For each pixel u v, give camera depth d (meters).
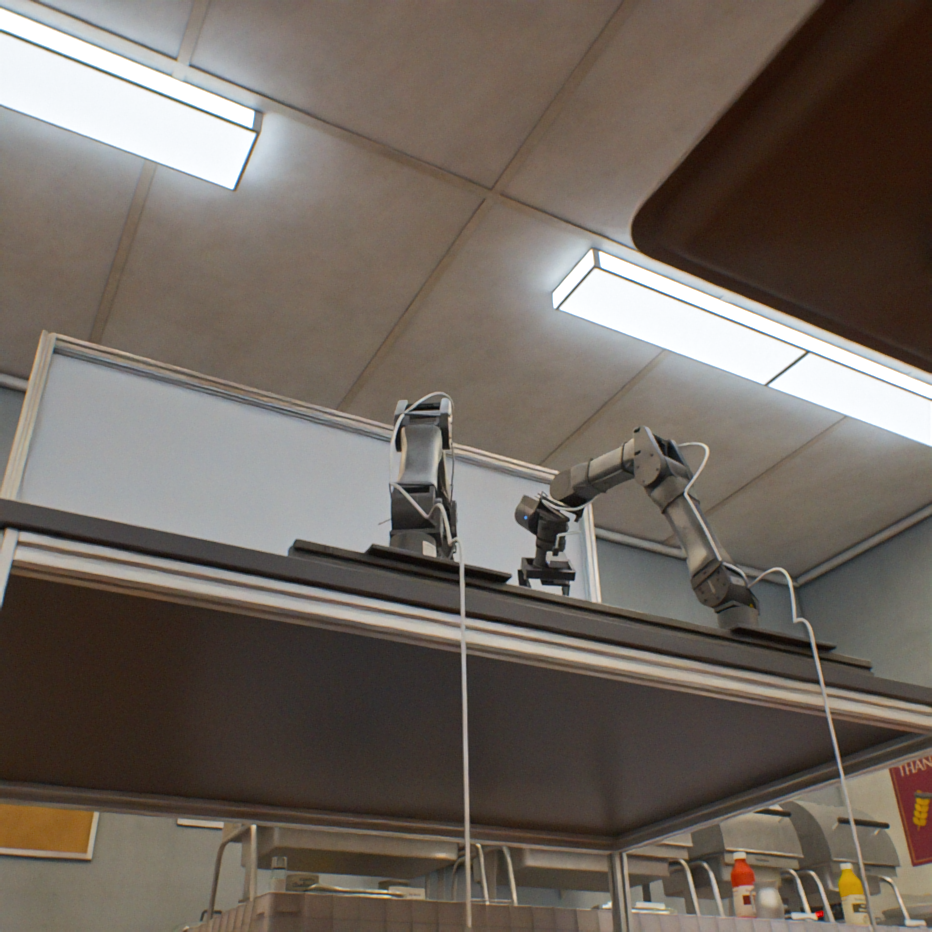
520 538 2.589
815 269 0.535
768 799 1.844
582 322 4.394
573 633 1.204
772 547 6.334
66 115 3.276
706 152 0.490
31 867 3.754
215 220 3.822
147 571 0.995
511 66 3.272
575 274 4.068
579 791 1.875
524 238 3.945
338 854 2.463
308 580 1.060
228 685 1.331
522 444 5.230
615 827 2.157
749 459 5.414
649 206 0.519
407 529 1.273
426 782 1.791
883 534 6.139
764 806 1.878
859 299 0.556
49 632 1.162
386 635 1.110
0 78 3.150
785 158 0.469
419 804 1.933
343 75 3.285
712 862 3.016
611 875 2.217
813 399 4.772
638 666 1.238
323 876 4.277
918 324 0.576
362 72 3.277
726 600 1.489
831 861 3.141
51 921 3.703
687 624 1.317
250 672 1.291
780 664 1.349
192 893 3.988
